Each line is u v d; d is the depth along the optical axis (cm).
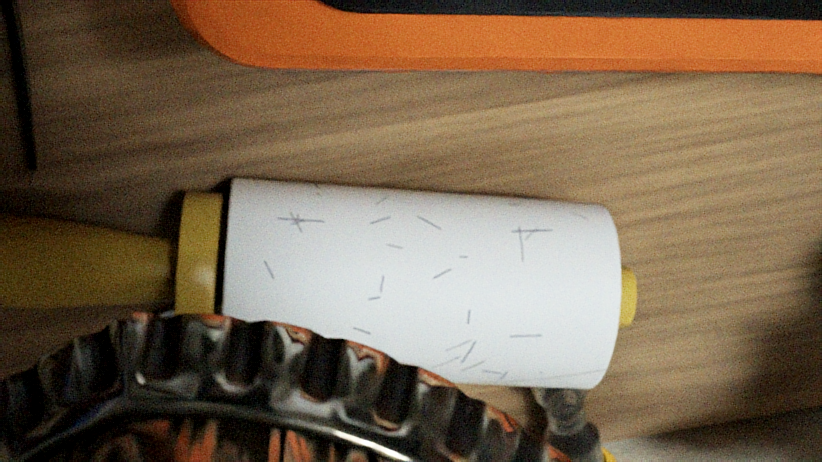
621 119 34.2
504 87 32.6
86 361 6.4
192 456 5.7
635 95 33.6
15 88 30.1
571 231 31.7
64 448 6.1
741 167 36.4
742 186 37.1
